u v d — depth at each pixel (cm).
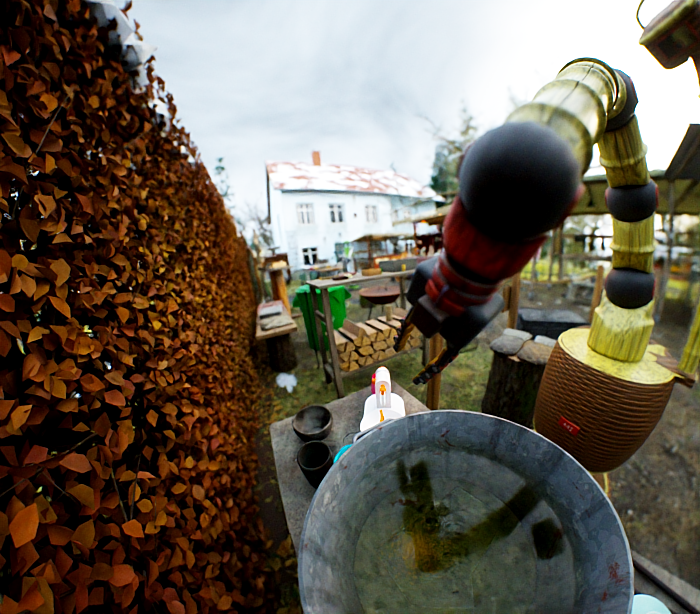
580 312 235.0
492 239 12.6
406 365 177.1
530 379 81.6
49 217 10.2
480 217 11.4
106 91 14.3
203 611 10.5
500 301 16.9
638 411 22.3
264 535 51.2
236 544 31.1
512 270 12.4
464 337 17.9
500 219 10.2
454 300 16.7
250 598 21.8
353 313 357.4
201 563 18.5
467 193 11.2
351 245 1241.4
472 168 10.0
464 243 14.0
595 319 36.9
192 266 69.4
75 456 9.4
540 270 696.9
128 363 24.0
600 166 308.8
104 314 21.8
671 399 57.5
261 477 81.7
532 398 84.0
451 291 16.5
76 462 9.2
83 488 8.3
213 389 60.5
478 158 9.3
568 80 7.9
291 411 131.2
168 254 49.8
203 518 27.1
